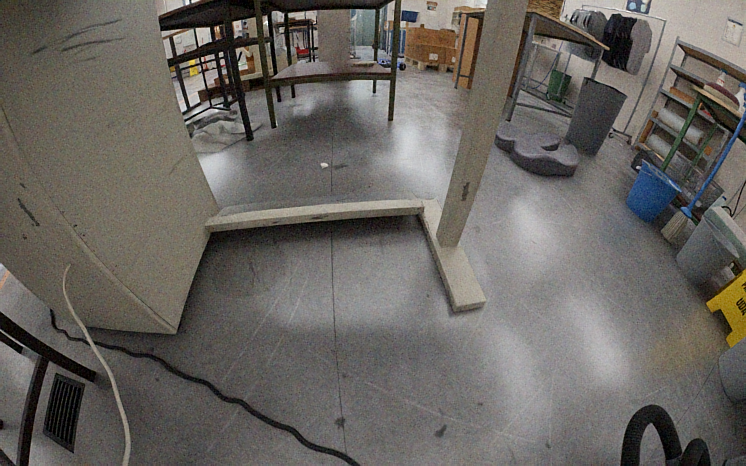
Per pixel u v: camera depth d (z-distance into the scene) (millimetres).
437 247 642
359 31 9745
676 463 119
